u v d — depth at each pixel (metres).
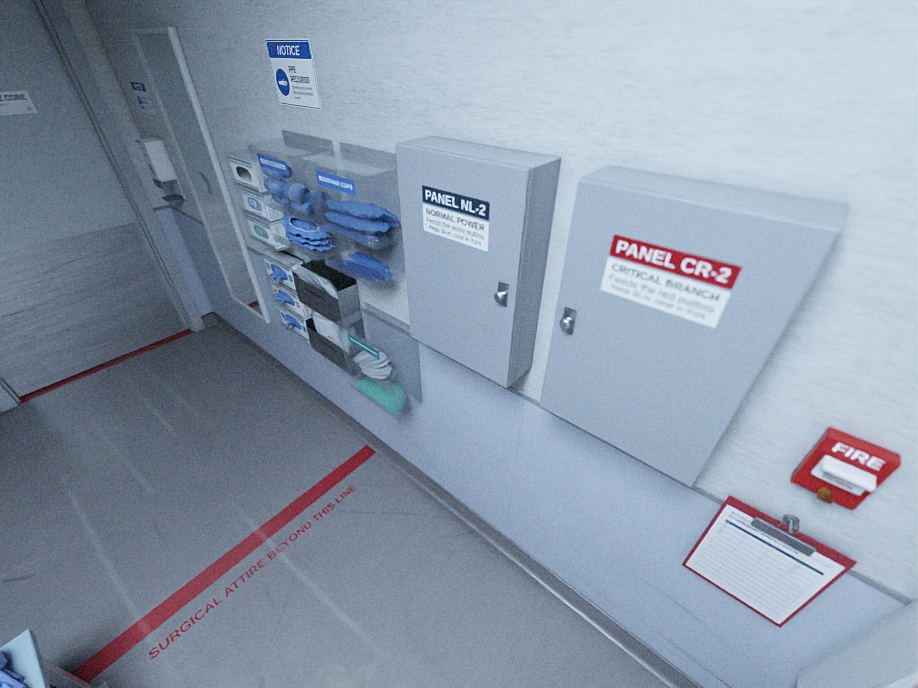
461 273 0.999
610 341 0.810
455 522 1.889
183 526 1.870
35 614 1.580
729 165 0.661
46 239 2.352
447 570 1.717
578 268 0.783
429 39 0.908
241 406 2.490
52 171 2.264
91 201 2.436
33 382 2.557
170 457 2.181
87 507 1.945
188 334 3.105
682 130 0.680
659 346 0.747
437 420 1.665
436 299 1.109
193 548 1.788
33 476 2.083
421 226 1.016
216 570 1.713
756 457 0.855
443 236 0.981
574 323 0.846
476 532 1.851
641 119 0.712
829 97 0.555
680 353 0.727
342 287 1.673
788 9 0.544
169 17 1.598
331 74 1.158
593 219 0.719
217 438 2.287
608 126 0.751
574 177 0.836
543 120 0.824
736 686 1.218
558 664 1.457
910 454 0.679
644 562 1.234
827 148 0.579
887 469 0.684
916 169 0.534
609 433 0.922
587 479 1.231
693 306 0.675
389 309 1.522
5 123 2.072
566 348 0.892
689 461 0.818
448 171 0.882
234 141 1.713
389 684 1.410
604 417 0.910
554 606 1.608
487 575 1.701
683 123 0.675
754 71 0.592
